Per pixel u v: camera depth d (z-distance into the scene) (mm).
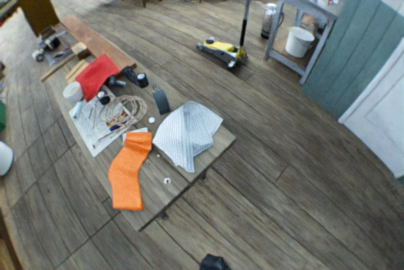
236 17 2514
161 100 622
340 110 1482
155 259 1050
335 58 1214
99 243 1080
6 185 1229
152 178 562
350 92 1284
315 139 1472
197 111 671
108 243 1086
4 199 1153
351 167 1327
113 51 840
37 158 1395
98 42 896
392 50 764
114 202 515
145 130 642
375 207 1123
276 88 1756
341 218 1124
